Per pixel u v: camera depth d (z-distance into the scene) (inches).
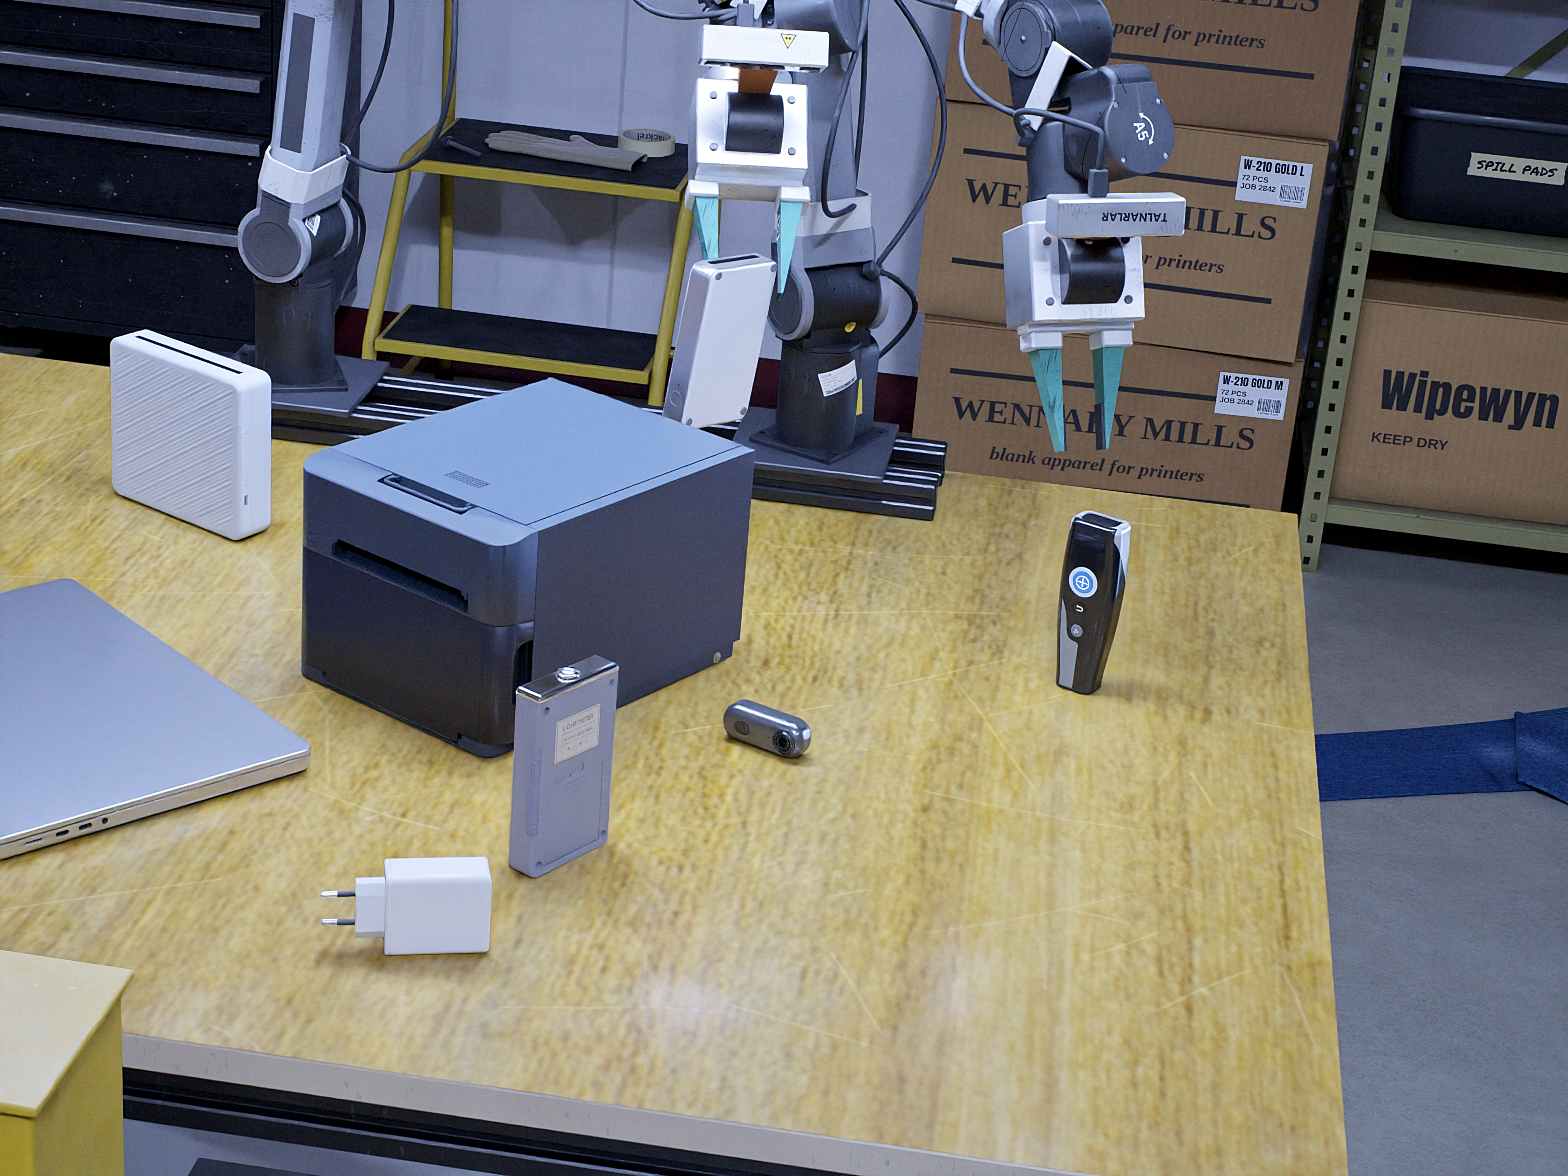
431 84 195.97
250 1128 59.35
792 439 88.59
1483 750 158.10
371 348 178.83
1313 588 178.44
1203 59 169.14
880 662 78.11
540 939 63.09
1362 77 185.97
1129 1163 56.95
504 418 76.03
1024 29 75.68
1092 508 90.18
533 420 76.07
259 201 87.62
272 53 176.51
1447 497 179.17
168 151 179.76
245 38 176.11
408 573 71.19
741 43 77.53
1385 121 169.08
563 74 194.33
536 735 63.98
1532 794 154.01
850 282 86.95
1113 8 168.59
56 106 179.68
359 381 91.36
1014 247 76.38
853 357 87.78
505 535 68.84
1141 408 178.23
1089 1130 57.91
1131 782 72.59
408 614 71.03
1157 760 73.89
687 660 75.95
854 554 85.09
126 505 84.03
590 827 66.66
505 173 180.57
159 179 180.59
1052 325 76.08
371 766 70.03
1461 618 175.90
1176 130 170.85
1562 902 142.96
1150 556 86.85
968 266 176.47
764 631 79.39
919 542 86.38
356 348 204.36
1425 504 179.53
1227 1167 57.09
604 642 72.68
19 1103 43.61
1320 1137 58.36
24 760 67.43
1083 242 75.02
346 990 60.51
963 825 69.69
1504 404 176.30
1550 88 179.62
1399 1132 122.58
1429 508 179.60
